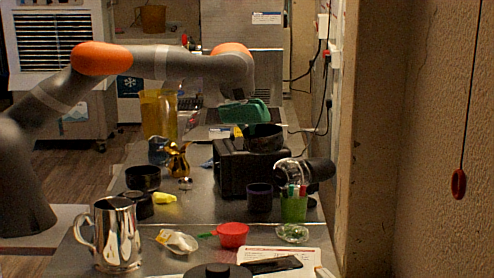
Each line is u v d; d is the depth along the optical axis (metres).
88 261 2.057
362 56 1.738
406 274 1.791
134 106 5.809
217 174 2.653
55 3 4.821
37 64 5.014
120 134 5.698
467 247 1.296
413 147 1.705
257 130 2.322
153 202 2.371
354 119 1.805
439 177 1.479
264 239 2.194
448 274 1.420
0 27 7.338
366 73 1.755
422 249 1.627
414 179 1.698
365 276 1.990
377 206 1.903
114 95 5.415
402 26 1.709
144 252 2.111
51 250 2.281
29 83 4.987
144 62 2.204
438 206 1.489
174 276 1.935
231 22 3.413
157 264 2.037
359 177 1.868
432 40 1.524
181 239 2.080
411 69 1.710
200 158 2.947
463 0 1.307
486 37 1.185
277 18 3.406
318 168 2.394
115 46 2.197
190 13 6.337
